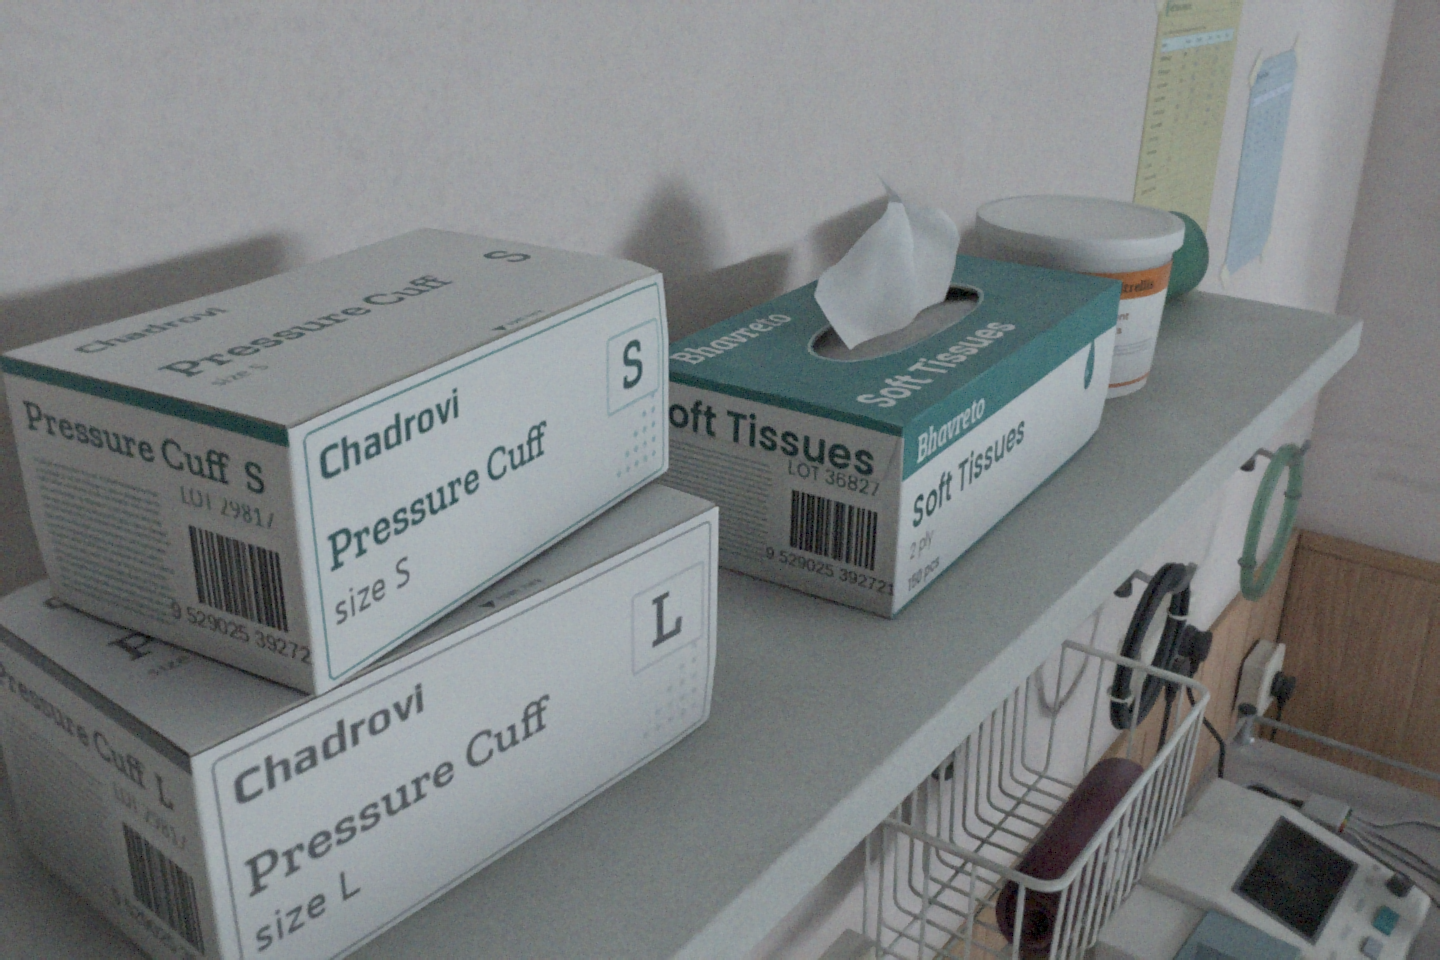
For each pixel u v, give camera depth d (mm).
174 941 325
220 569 309
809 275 756
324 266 398
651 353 405
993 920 1268
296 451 287
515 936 348
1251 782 1629
